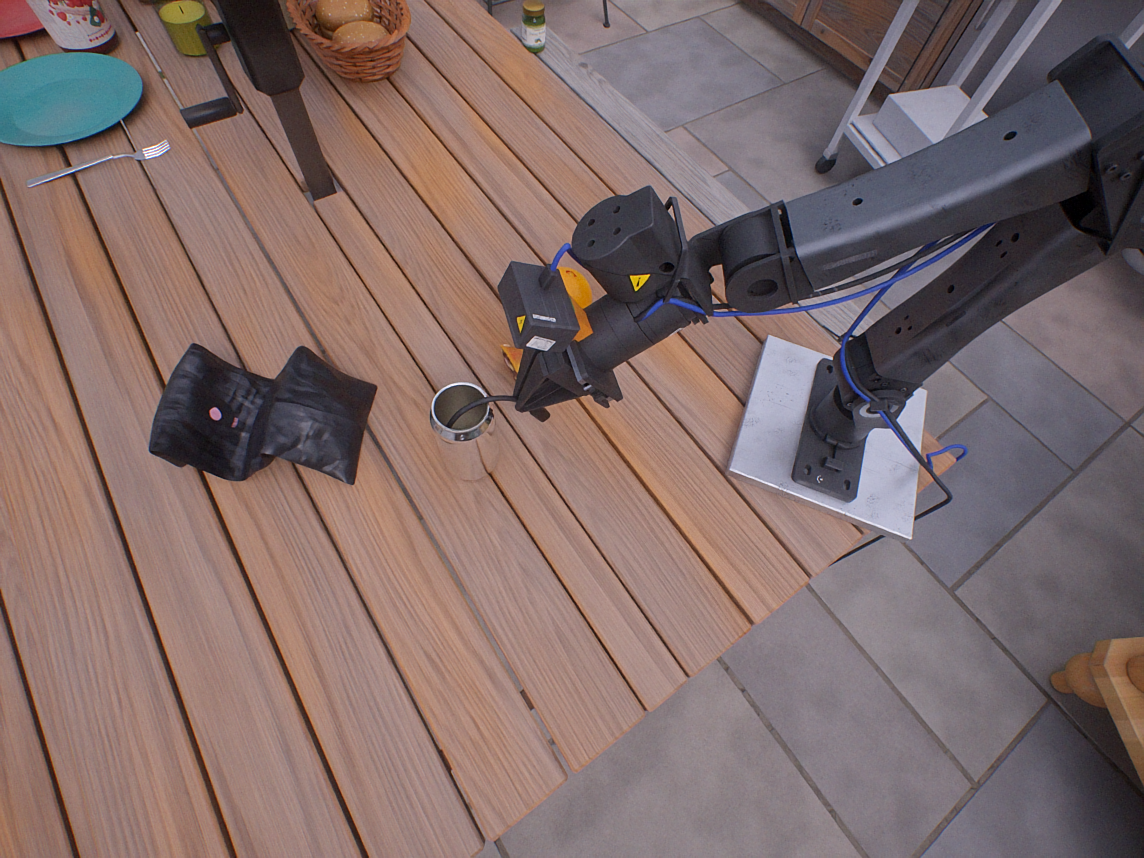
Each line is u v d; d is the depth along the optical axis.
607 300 0.493
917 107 1.817
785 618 1.336
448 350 0.734
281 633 0.560
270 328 0.730
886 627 1.344
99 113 0.896
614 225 0.419
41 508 0.600
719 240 0.470
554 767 0.523
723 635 0.590
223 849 0.479
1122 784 1.222
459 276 0.795
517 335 0.438
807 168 2.136
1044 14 1.315
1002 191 0.356
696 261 0.471
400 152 0.908
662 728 1.208
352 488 0.636
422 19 1.093
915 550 1.441
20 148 0.849
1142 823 1.190
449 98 0.983
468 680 0.553
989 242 0.451
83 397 0.665
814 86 2.400
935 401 1.668
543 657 0.567
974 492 1.533
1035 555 1.459
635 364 0.746
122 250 0.772
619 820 1.125
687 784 1.163
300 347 0.628
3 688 0.780
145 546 0.590
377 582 0.590
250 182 0.851
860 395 0.566
